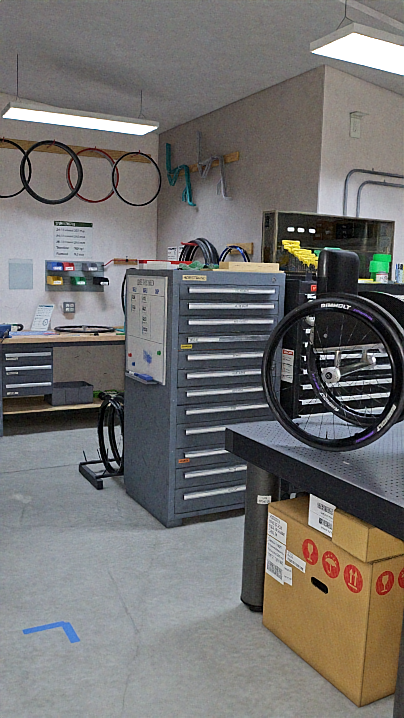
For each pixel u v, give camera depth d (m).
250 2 3.528
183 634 2.646
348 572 2.227
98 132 6.337
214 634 2.652
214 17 3.776
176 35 4.109
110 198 6.494
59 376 6.509
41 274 6.275
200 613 2.816
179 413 3.652
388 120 4.579
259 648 2.558
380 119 4.543
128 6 3.776
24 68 5.117
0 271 6.085
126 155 6.318
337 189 4.448
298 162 4.552
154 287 3.709
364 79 4.408
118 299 6.692
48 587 3.004
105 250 6.549
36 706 2.165
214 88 5.025
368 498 2.014
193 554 3.413
